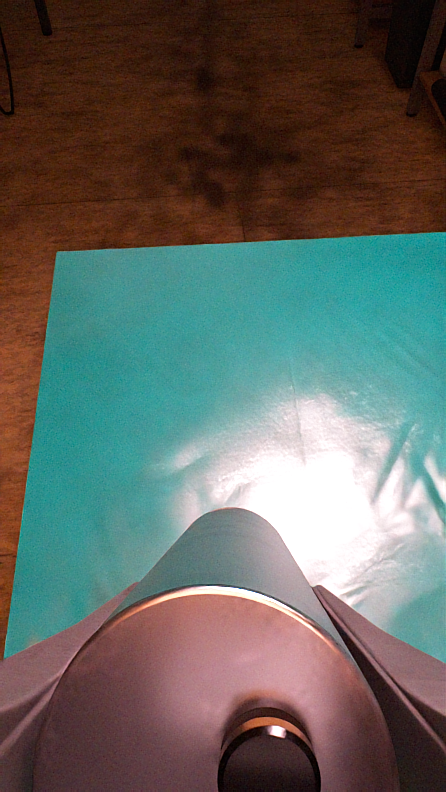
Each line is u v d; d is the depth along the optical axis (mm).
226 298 569
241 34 2635
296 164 2116
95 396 508
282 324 550
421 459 471
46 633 402
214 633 62
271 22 2692
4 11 2781
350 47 2561
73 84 2424
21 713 65
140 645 62
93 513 449
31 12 2772
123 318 556
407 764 70
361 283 577
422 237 612
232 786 55
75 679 62
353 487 459
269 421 492
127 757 60
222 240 1903
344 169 2097
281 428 488
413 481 461
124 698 61
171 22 2703
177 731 60
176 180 2074
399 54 2311
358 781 59
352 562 426
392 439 481
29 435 1513
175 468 469
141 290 576
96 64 2509
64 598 415
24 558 431
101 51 2568
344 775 59
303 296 569
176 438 484
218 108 2316
